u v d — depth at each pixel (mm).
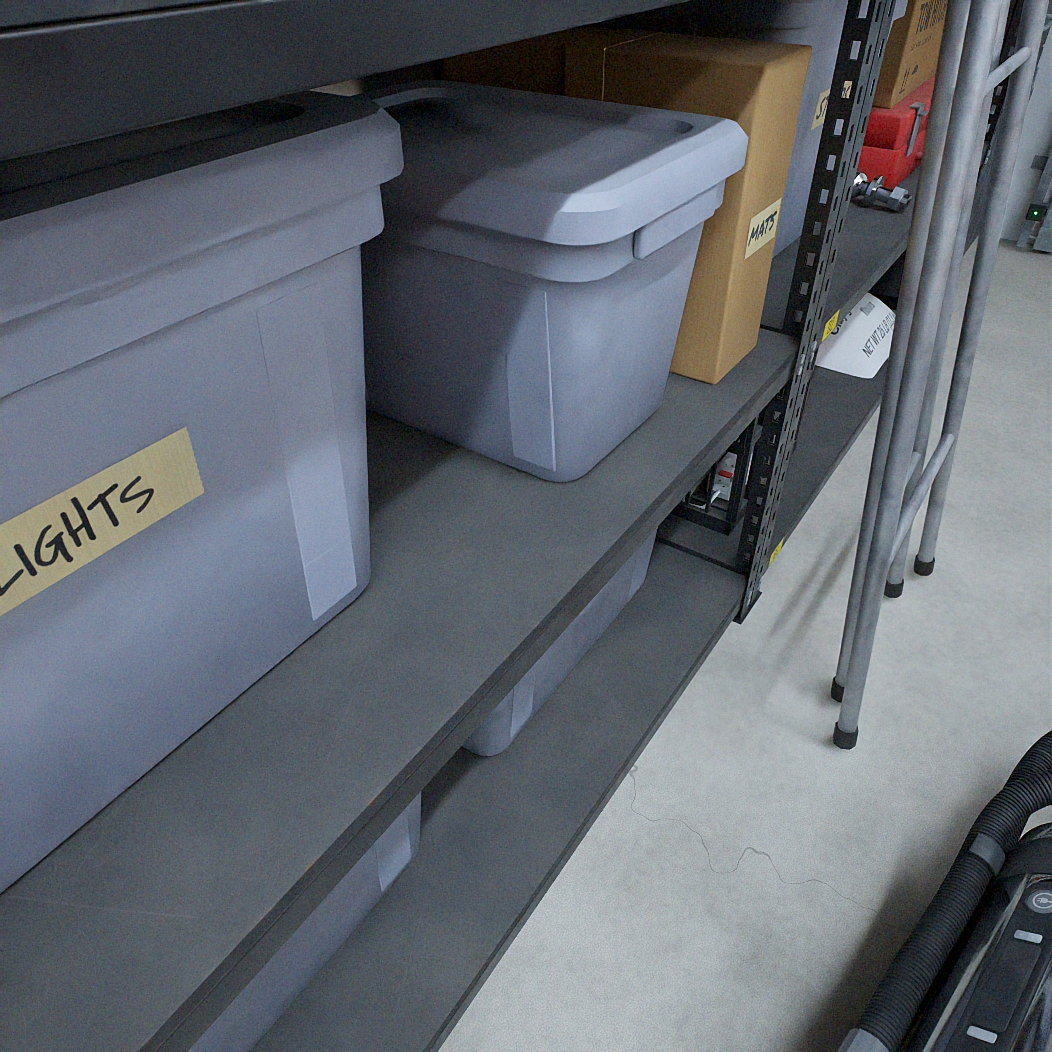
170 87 259
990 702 1218
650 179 627
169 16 252
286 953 769
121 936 468
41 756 464
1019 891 769
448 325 758
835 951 938
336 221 472
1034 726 1183
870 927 959
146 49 249
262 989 759
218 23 265
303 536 582
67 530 416
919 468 1216
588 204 587
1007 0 855
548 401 739
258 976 740
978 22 687
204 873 497
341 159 442
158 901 484
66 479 405
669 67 802
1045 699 1222
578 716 1118
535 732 1098
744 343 1000
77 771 493
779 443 1133
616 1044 865
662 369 869
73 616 443
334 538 614
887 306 2045
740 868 1018
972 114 720
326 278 498
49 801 484
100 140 441
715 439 887
